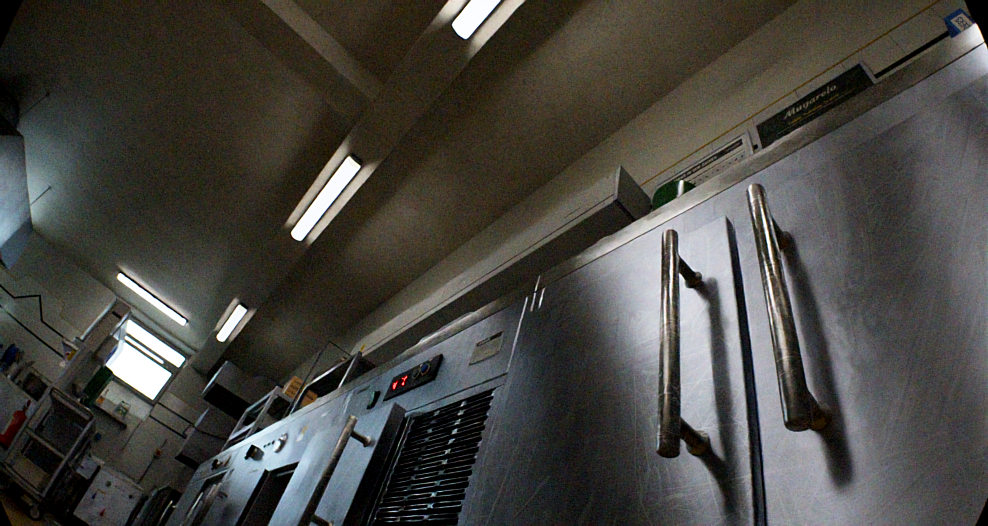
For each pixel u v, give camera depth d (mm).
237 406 6351
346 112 3214
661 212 661
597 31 2626
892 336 300
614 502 403
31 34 3666
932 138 356
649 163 2418
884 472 256
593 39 2664
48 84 4098
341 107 3195
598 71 2787
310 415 1474
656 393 444
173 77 3658
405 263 4533
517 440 563
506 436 584
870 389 293
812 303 369
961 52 388
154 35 3400
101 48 3616
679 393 367
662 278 455
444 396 832
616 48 2664
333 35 3064
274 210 4506
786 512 289
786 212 451
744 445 343
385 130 3186
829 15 1924
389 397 1021
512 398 626
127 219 5402
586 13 2573
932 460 237
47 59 3855
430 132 3412
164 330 7428
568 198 2955
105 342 4187
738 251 473
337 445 822
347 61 3082
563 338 620
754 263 445
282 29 2880
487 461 617
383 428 852
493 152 3388
